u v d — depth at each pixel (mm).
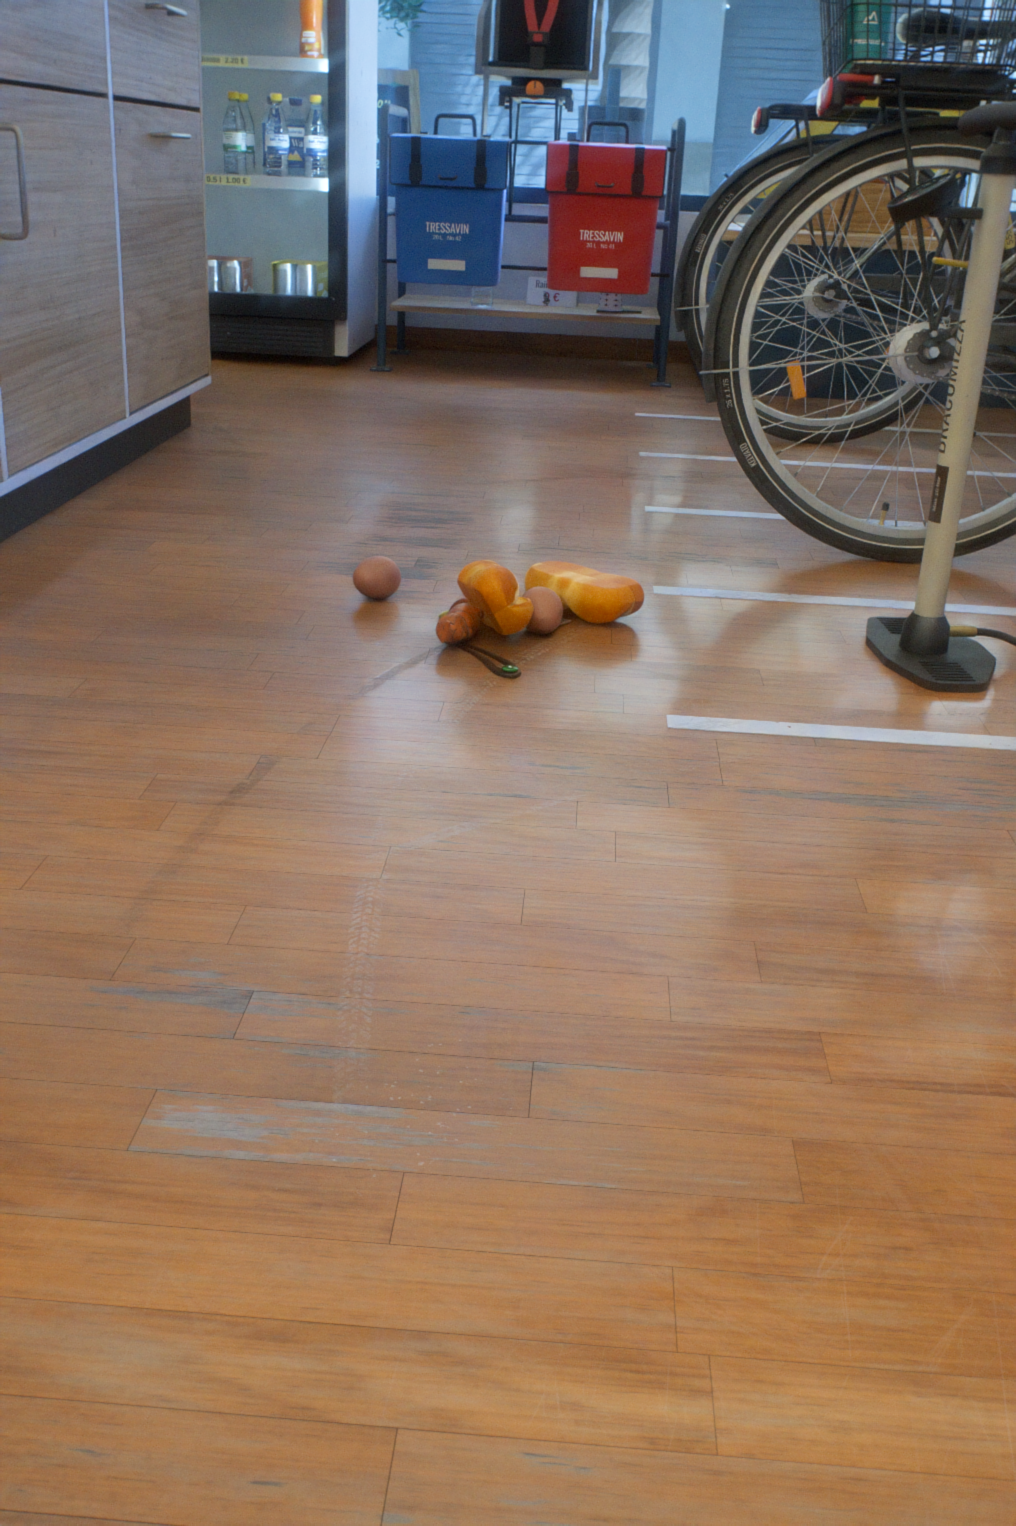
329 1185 869
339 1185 869
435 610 1987
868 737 1606
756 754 1547
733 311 2256
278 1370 735
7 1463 676
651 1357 754
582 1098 961
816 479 2976
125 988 1061
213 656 1765
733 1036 1039
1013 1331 783
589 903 1217
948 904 1244
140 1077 961
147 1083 955
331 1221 839
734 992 1095
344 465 2889
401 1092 958
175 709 1593
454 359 4509
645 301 4616
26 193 2025
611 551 2338
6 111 2034
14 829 1297
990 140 2177
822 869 1296
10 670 1685
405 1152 901
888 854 1332
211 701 1621
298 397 3666
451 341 4691
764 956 1147
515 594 1814
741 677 1782
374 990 1074
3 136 2030
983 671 1808
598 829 1353
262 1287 788
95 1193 853
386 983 1084
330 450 3028
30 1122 911
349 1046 1005
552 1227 843
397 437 3205
